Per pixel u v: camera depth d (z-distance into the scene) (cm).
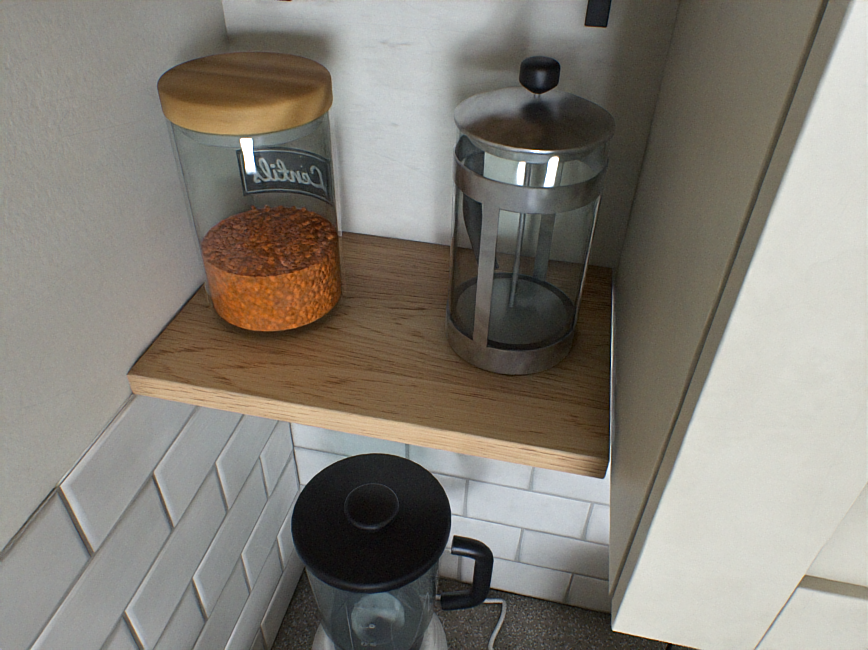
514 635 90.2
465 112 40.6
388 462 66.2
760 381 23.6
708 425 25.4
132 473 49.6
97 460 45.3
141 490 51.5
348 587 56.1
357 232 63.3
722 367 23.6
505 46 50.2
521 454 43.6
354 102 55.5
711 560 30.2
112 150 42.6
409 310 54.0
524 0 48.0
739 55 26.1
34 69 35.5
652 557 30.9
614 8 47.1
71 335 41.5
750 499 27.3
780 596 30.7
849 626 31.0
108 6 40.3
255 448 72.0
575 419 45.0
